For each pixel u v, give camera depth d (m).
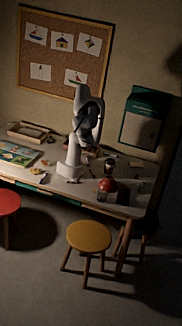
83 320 1.865
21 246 2.250
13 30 2.264
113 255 2.283
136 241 2.443
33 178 1.993
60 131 2.494
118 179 2.110
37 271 2.097
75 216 2.579
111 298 2.008
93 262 2.221
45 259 2.186
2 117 2.608
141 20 1.980
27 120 2.545
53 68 2.278
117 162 2.284
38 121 2.518
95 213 2.641
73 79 2.264
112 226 2.542
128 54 2.089
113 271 2.181
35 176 2.013
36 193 2.750
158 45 2.010
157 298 2.055
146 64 2.081
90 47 2.133
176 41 1.969
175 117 2.169
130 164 2.272
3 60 2.387
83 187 1.987
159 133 2.113
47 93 2.369
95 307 1.943
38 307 1.893
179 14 1.904
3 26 2.274
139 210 1.877
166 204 2.872
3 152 2.162
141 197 1.983
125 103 2.235
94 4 2.025
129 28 2.021
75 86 2.282
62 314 1.877
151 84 2.125
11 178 2.068
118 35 2.059
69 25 2.116
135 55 2.078
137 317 1.927
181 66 2.015
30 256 2.189
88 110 1.684
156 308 1.995
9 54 2.351
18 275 2.053
